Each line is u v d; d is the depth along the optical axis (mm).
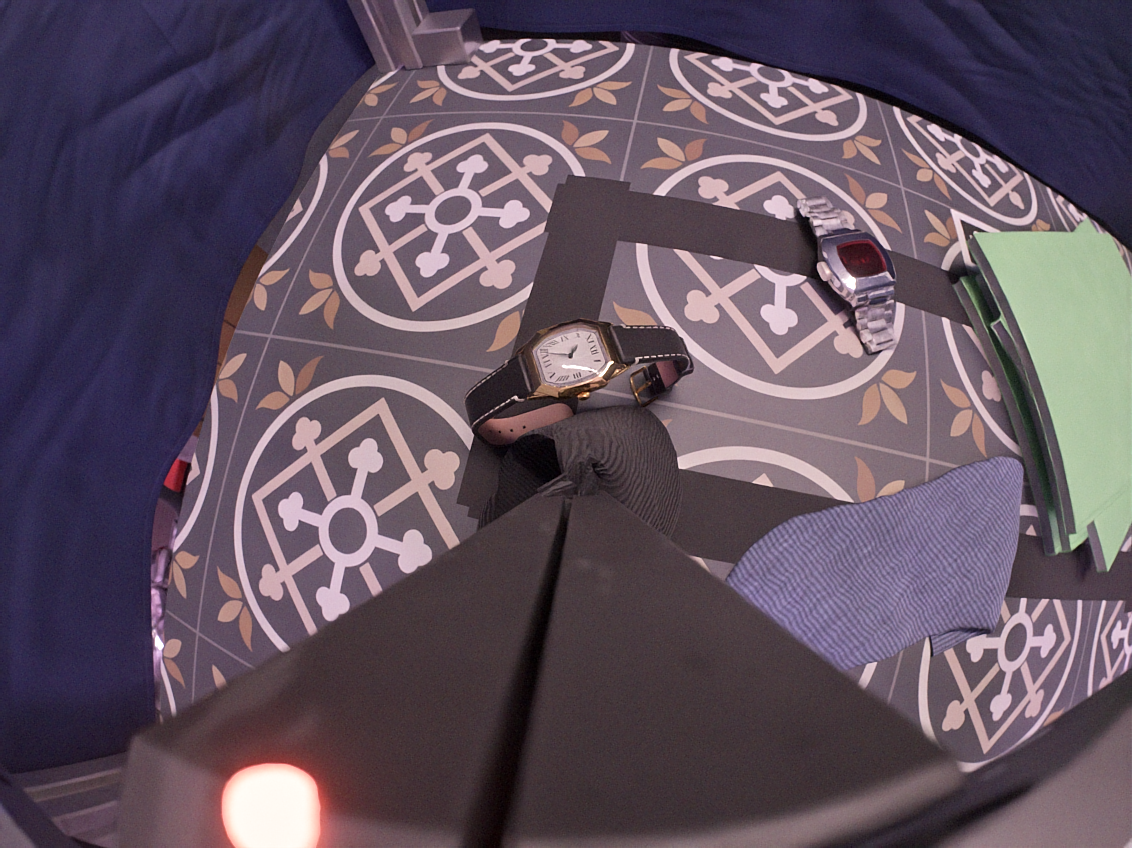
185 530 220
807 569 184
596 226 238
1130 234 194
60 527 148
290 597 205
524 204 247
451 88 285
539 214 244
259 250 1031
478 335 229
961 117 236
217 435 232
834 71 256
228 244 244
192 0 124
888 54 221
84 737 128
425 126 275
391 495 213
